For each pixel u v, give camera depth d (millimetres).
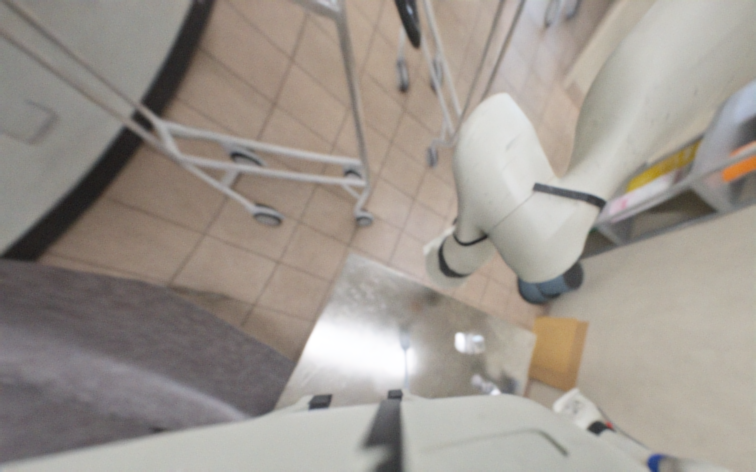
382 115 1419
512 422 78
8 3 650
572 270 1513
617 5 1727
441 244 454
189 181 1071
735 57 178
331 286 1257
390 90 1447
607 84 202
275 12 1240
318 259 1237
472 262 381
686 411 1001
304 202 1224
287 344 1167
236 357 697
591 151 215
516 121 216
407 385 536
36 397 614
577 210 225
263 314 1134
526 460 59
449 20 1633
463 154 237
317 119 1274
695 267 1158
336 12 492
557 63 2055
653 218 1432
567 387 1472
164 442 58
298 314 1190
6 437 603
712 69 179
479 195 249
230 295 1093
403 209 1449
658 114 190
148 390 505
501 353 665
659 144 209
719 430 926
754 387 902
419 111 1521
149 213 1026
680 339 1092
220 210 1098
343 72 1343
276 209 1175
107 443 648
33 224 881
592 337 1456
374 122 1397
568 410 721
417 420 72
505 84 1827
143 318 621
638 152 205
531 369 1758
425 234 1507
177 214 1050
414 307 555
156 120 851
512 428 73
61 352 478
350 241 1309
